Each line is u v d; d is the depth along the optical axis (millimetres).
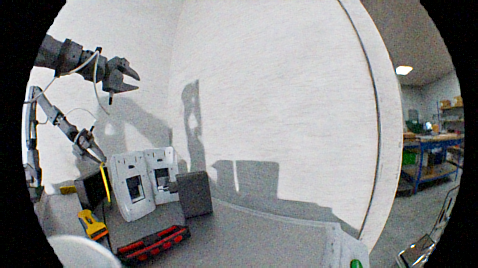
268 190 321
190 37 475
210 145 421
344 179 222
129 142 419
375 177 182
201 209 221
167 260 104
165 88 558
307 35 238
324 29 213
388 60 133
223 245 148
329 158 241
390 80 140
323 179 248
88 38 176
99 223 104
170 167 272
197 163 466
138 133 454
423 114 1933
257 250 136
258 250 136
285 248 133
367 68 177
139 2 314
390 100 148
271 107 306
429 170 679
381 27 832
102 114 317
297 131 277
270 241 151
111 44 288
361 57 180
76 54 55
